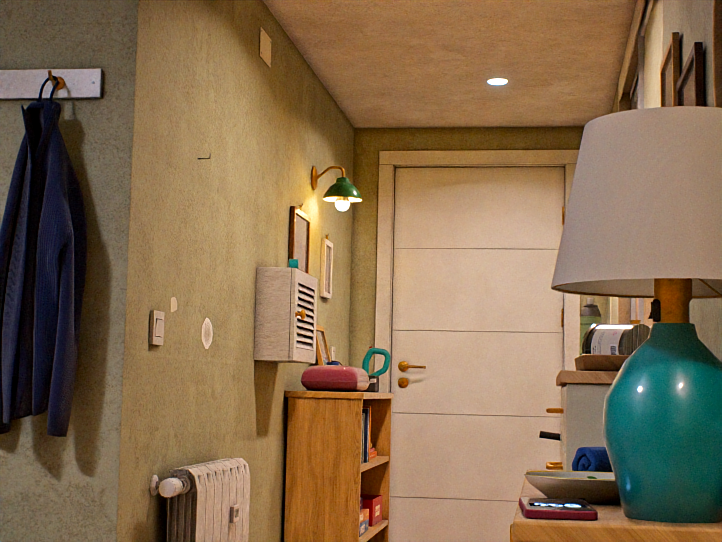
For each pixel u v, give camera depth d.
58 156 2.819
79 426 2.863
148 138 3.024
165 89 3.155
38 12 2.980
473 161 6.111
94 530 2.833
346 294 6.021
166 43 3.160
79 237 2.872
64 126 2.941
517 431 5.984
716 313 2.099
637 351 1.315
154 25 3.062
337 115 5.720
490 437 6.000
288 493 4.578
